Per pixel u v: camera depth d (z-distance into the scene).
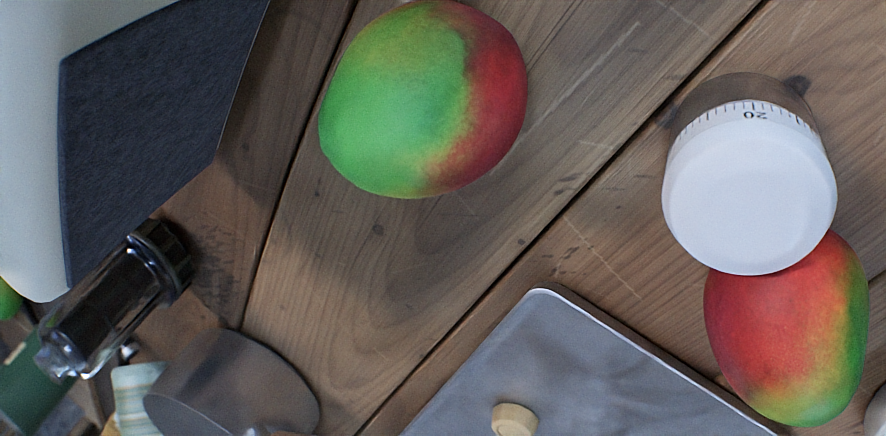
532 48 0.222
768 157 0.164
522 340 0.338
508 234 0.292
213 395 0.382
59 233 0.168
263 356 0.424
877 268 0.242
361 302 0.364
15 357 0.559
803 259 0.201
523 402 0.381
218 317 0.435
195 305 0.435
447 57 0.170
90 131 0.146
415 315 0.357
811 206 0.169
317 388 0.461
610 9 0.202
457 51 0.172
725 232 0.184
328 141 0.173
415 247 0.316
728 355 0.225
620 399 0.351
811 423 0.214
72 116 0.131
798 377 0.203
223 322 0.438
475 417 0.411
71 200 0.159
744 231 0.182
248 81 0.268
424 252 0.317
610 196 0.260
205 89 0.208
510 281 0.314
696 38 0.201
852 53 0.185
